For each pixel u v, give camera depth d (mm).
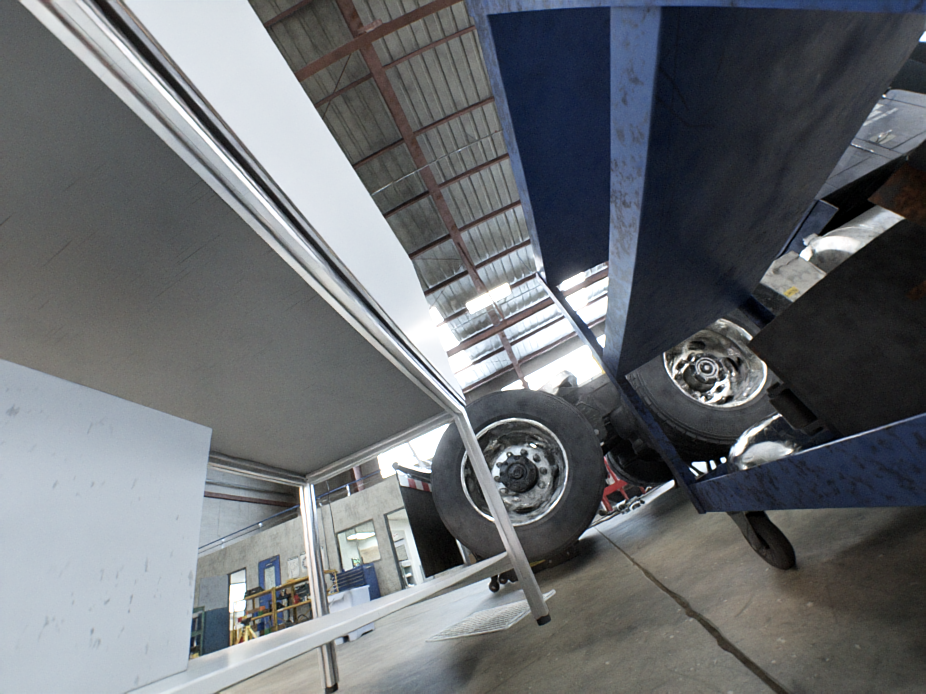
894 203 145
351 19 3991
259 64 589
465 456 1709
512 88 455
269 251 489
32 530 172
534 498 1714
